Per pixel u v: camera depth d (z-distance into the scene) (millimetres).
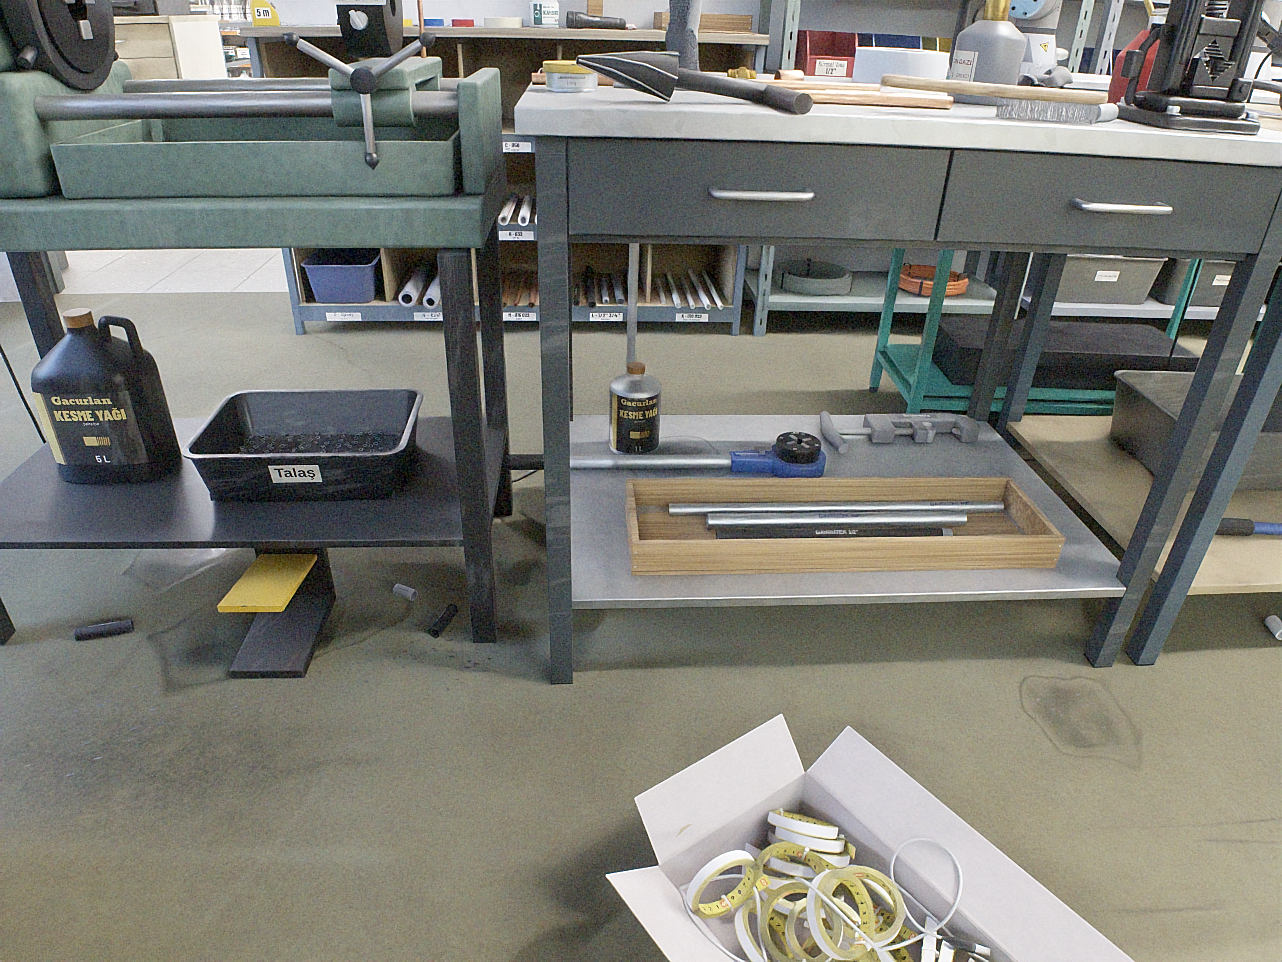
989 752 1197
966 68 1062
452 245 1060
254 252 3471
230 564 1547
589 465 1543
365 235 1045
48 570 1510
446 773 1142
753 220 948
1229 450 1156
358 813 1079
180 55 3970
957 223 962
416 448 1520
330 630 1392
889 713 1263
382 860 1019
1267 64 1703
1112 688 1317
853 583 1271
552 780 1138
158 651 1332
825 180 929
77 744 1155
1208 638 1430
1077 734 1230
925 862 909
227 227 1028
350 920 948
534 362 2459
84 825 1039
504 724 1225
